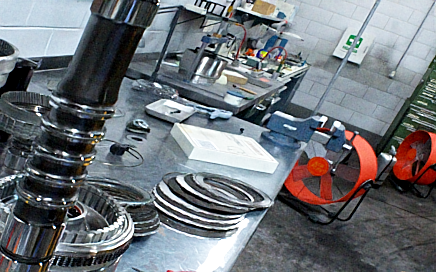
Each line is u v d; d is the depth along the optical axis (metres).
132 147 1.609
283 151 2.131
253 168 1.765
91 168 1.355
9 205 0.807
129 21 0.336
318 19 6.330
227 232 1.239
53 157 0.369
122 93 2.210
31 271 0.412
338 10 6.242
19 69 1.240
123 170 1.412
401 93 6.311
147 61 3.149
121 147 1.492
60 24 2.104
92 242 0.737
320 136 2.214
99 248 0.730
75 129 0.365
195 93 2.728
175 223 1.198
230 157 1.717
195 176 1.490
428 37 6.059
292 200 3.915
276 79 4.149
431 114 5.682
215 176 1.563
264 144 2.141
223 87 3.041
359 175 3.520
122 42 0.344
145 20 0.343
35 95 1.200
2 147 1.297
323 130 3.905
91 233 0.727
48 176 0.375
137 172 1.430
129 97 2.182
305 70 6.181
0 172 1.164
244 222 1.334
